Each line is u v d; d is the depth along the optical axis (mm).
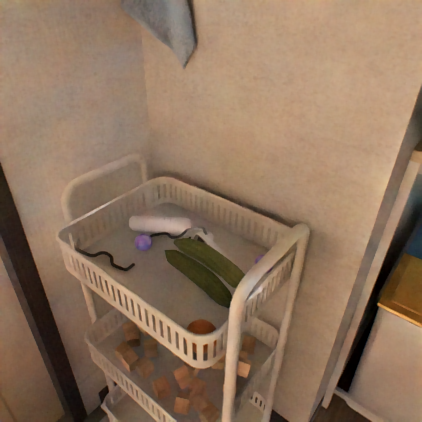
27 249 732
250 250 752
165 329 539
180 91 767
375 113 540
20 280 746
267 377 1034
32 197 703
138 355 877
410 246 1077
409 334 883
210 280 632
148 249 750
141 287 662
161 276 686
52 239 776
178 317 608
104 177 828
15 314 838
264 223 730
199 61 701
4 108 603
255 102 662
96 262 715
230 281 620
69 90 683
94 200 829
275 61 603
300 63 578
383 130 543
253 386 789
